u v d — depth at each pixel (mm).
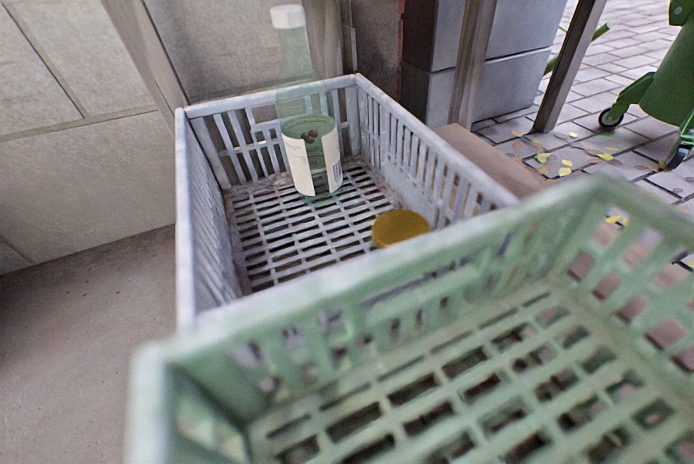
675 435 196
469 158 646
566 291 270
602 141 899
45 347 522
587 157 849
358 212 543
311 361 328
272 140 544
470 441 304
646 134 917
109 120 545
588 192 206
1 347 525
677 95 752
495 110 1004
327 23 506
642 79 860
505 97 986
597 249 235
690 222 177
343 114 621
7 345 527
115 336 531
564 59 811
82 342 525
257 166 718
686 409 206
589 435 198
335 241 497
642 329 222
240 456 191
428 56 798
